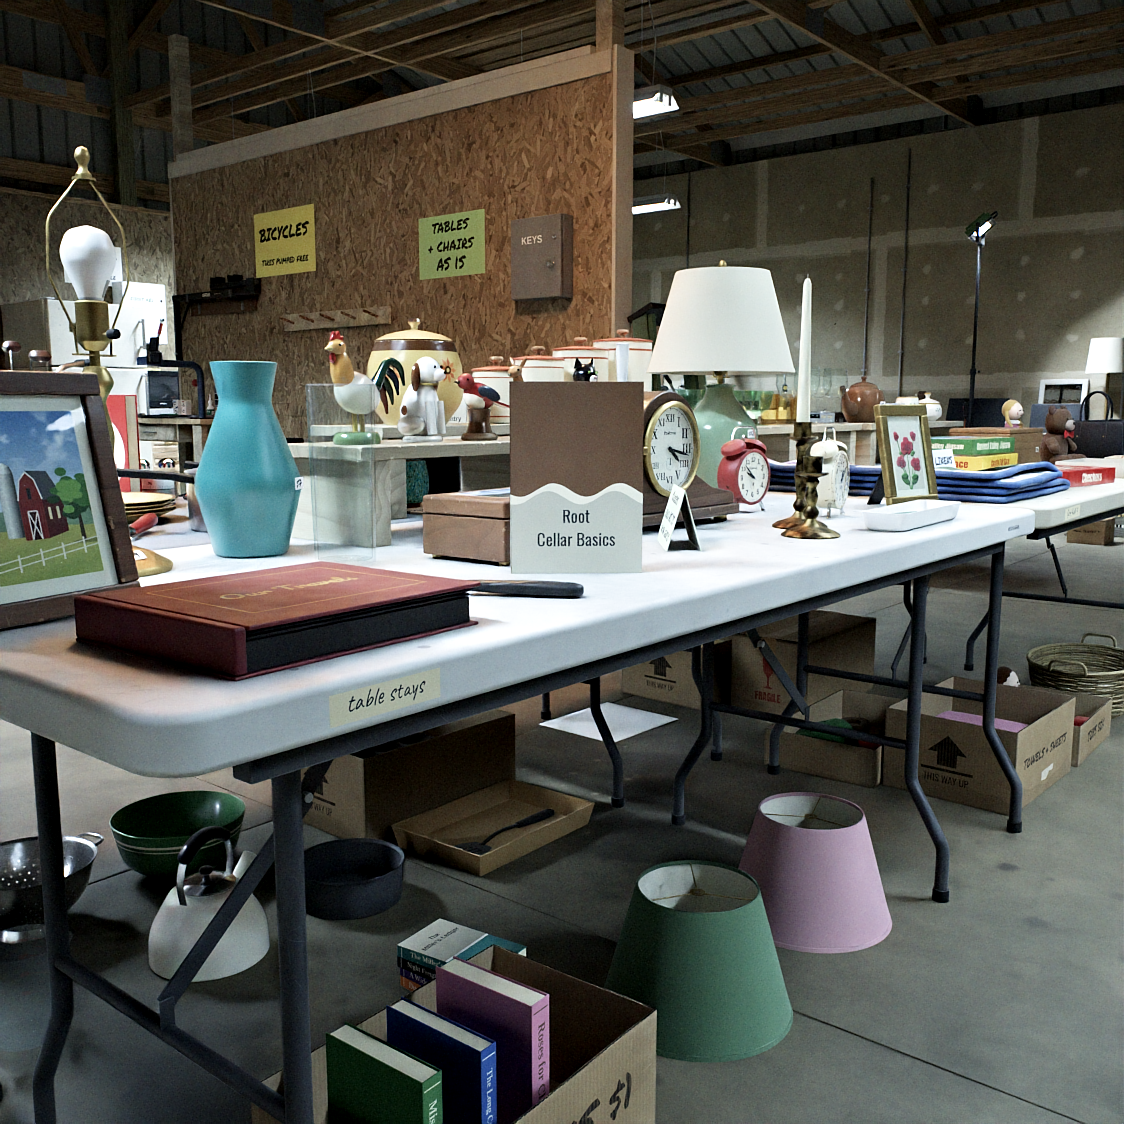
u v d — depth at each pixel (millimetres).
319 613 832
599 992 1442
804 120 8804
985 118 8965
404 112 5447
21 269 7891
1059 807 2552
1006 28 8125
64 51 8116
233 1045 1602
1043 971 1812
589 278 4855
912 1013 1687
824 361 9963
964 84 7982
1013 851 2300
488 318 5269
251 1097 1022
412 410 1652
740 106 8551
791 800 2091
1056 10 7826
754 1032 1585
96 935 1934
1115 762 2874
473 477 1863
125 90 8373
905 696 3525
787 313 10144
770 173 10093
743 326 2092
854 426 3254
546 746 3007
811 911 1884
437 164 5369
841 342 9837
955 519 1884
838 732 2165
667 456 1691
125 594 911
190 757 701
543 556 1272
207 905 1797
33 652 868
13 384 984
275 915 2010
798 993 1744
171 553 1448
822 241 9844
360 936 1931
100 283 1233
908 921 1988
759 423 6552
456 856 2202
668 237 10877
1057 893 2102
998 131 8780
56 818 1249
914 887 2128
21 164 7919
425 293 5525
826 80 7667
